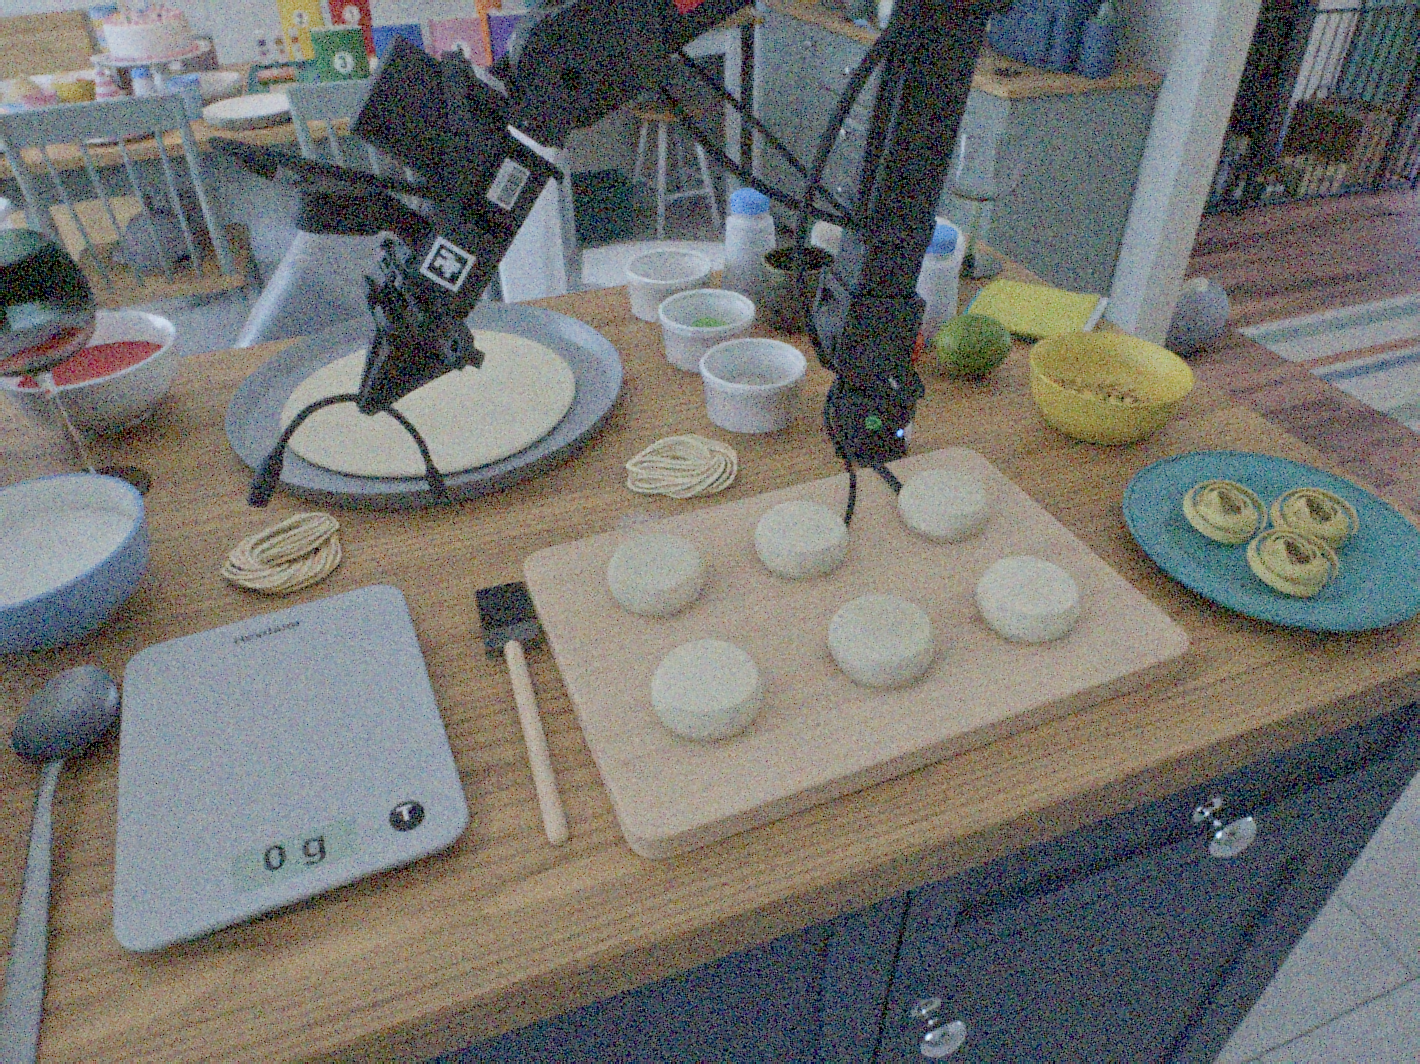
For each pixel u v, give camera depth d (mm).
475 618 630
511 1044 516
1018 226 2372
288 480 722
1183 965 843
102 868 483
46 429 832
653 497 736
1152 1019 907
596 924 458
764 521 636
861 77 558
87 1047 412
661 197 3588
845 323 677
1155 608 599
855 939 567
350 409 826
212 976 438
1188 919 777
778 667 563
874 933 571
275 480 634
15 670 597
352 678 564
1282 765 661
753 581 625
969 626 589
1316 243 3573
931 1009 656
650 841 475
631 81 549
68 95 2415
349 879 460
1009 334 855
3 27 2871
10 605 545
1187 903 754
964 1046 765
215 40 3116
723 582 625
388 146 547
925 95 598
